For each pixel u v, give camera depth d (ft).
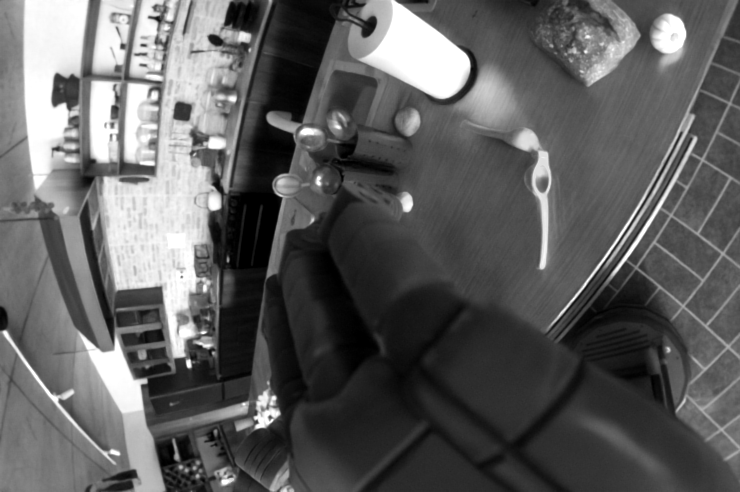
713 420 1.891
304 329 0.178
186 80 6.601
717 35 0.568
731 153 1.787
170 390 11.110
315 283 0.206
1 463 2.220
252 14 5.693
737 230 1.831
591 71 1.011
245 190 8.080
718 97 1.773
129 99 5.869
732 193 1.845
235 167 7.623
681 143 2.279
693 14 0.618
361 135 1.813
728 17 0.507
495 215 1.687
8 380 3.191
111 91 5.412
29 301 4.752
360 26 1.286
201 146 7.827
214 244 8.716
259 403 4.404
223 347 11.593
